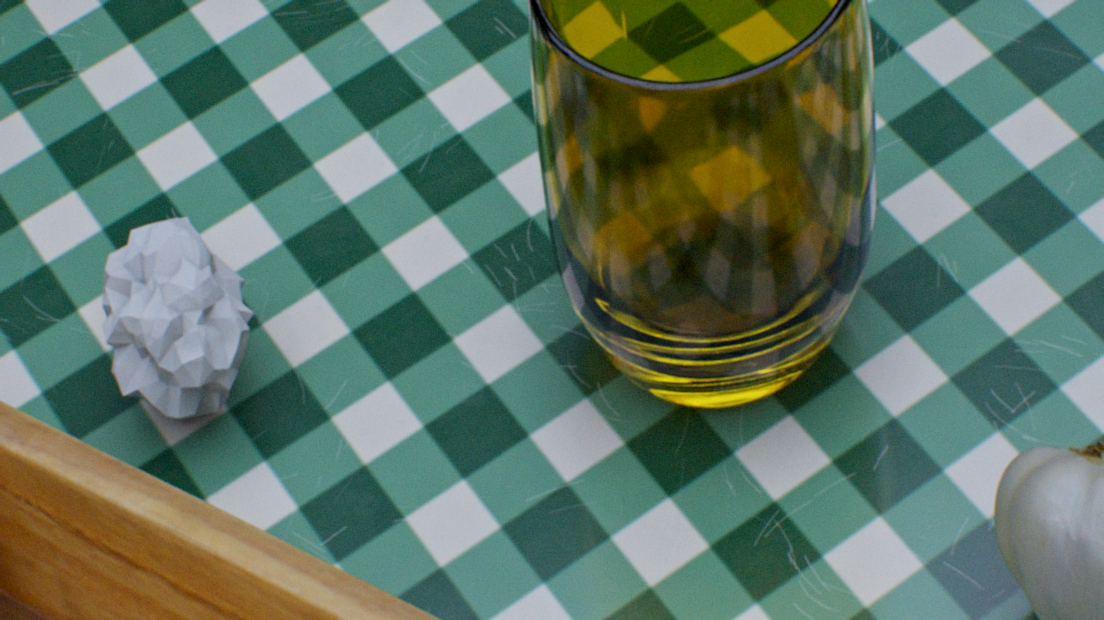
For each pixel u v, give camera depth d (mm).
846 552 732
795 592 726
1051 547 678
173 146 849
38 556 720
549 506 751
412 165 833
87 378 797
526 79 850
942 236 794
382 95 852
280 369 791
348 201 827
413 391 781
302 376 788
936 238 793
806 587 726
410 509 756
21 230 835
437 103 848
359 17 874
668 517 745
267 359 794
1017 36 838
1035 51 834
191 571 685
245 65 867
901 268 788
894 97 828
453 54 860
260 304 806
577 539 744
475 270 805
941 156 812
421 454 767
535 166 827
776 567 731
